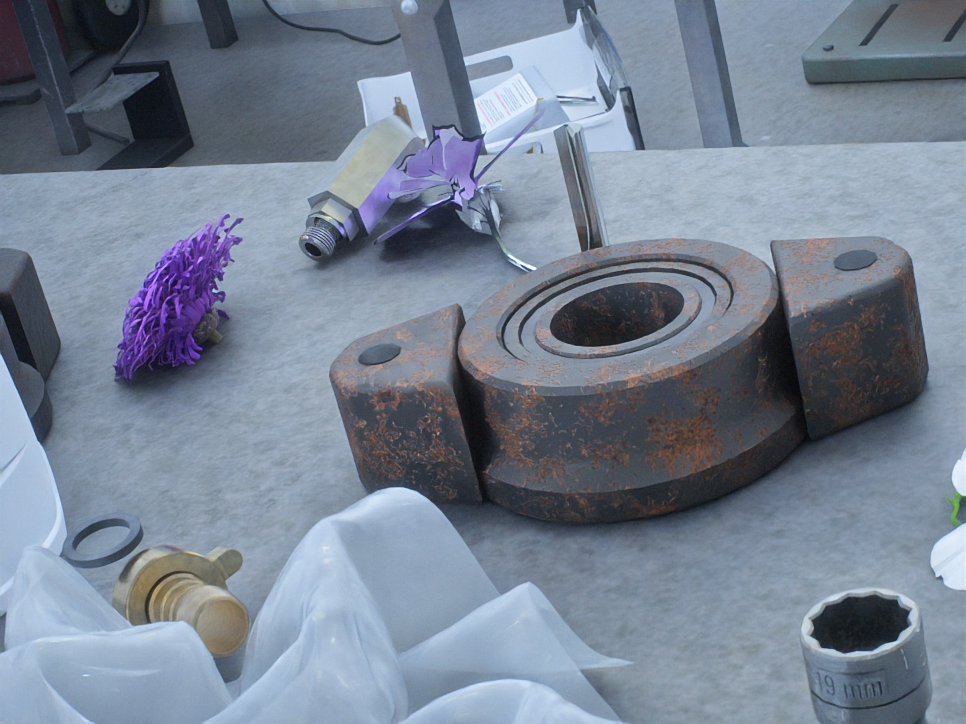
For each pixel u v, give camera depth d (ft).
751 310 2.043
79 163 12.766
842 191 2.598
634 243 2.247
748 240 2.532
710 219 2.612
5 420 2.150
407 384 2.075
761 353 2.032
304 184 3.051
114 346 2.684
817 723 1.679
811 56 11.079
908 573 1.837
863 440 2.056
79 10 14.376
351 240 2.777
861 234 2.475
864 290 2.032
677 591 1.897
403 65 12.994
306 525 2.159
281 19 14.073
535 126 10.334
